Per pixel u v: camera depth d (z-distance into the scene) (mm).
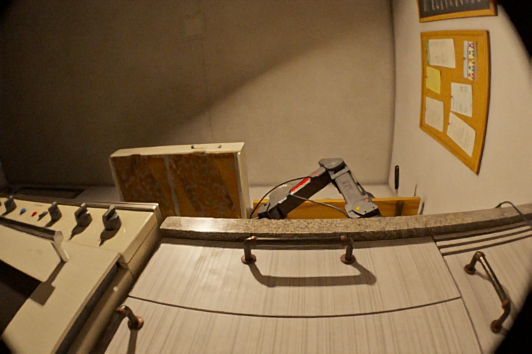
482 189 665
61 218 481
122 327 300
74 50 1691
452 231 407
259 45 1556
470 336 209
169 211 1472
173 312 333
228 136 1845
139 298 357
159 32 1585
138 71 1723
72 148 2094
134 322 302
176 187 1396
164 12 1518
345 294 339
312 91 1634
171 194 1415
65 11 1537
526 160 423
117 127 1936
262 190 1907
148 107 1832
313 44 1504
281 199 855
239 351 273
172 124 1864
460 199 821
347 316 308
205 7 1482
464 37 633
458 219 410
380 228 432
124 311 282
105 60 1709
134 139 1959
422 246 396
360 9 1348
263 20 1481
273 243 402
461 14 596
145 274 404
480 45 550
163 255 449
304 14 1427
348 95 1606
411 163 1358
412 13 1032
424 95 1089
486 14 452
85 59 1719
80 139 2039
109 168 2114
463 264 330
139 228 444
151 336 291
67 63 1746
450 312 258
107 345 233
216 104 1760
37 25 1597
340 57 1511
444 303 276
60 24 1592
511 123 482
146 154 1350
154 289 373
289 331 296
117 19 1560
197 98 1759
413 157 1325
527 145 414
